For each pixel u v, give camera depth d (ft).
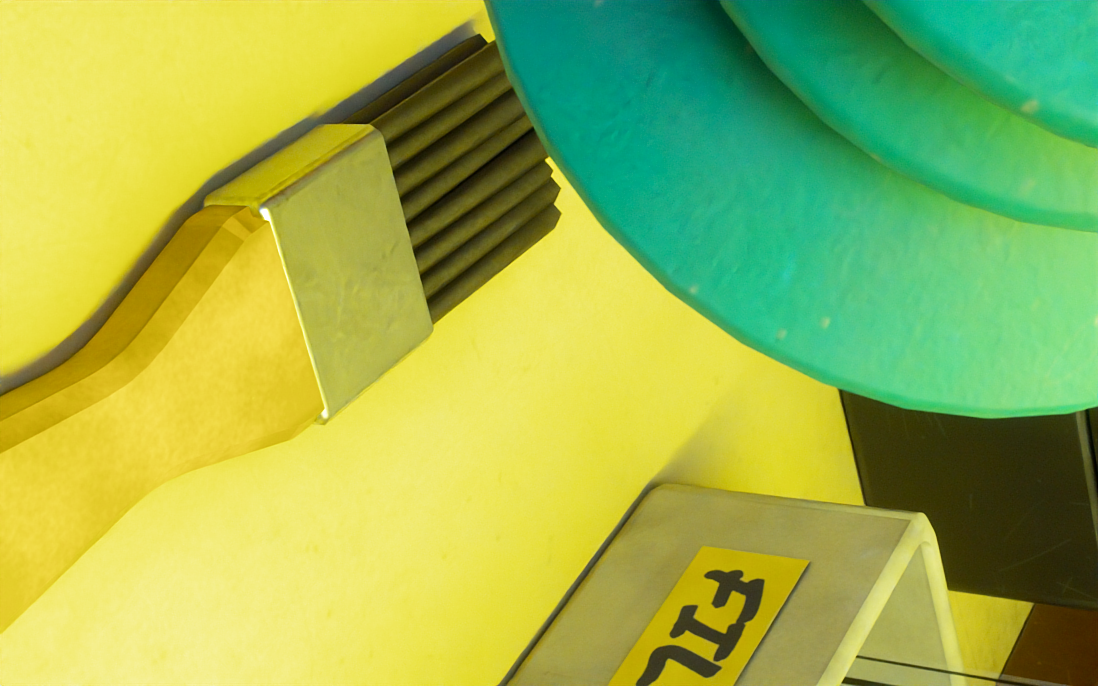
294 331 0.693
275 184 0.686
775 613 0.863
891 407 1.149
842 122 0.180
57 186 0.638
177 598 0.697
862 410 1.162
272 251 0.680
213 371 0.659
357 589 0.784
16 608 0.594
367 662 0.793
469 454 0.845
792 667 0.832
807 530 0.910
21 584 0.595
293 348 0.693
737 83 0.192
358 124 0.730
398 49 0.785
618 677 0.854
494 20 0.200
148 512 0.682
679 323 0.997
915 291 0.196
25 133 0.625
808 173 0.192
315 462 0.757
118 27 0.656
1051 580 1.165
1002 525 1.159
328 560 0.767
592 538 0.937
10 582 0.591
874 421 1.162
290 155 0.713
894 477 1.180
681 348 1.000
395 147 0.744
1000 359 0.200
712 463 1.037
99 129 0.652
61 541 0.607
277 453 0.737
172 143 0.680
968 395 0.200
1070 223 0.184
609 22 0.195
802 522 0.916
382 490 0.794
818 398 1.144
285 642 0.749
